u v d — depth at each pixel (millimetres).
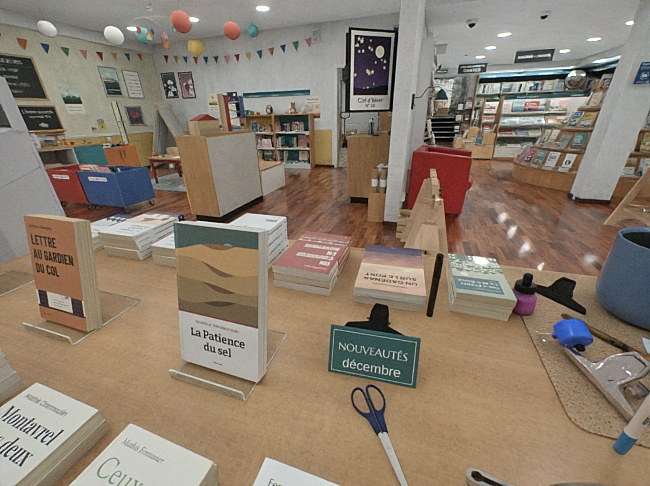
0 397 428
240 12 4962
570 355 465
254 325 419
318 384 444
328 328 558
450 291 627
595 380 420
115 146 6410
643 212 2789
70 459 344
